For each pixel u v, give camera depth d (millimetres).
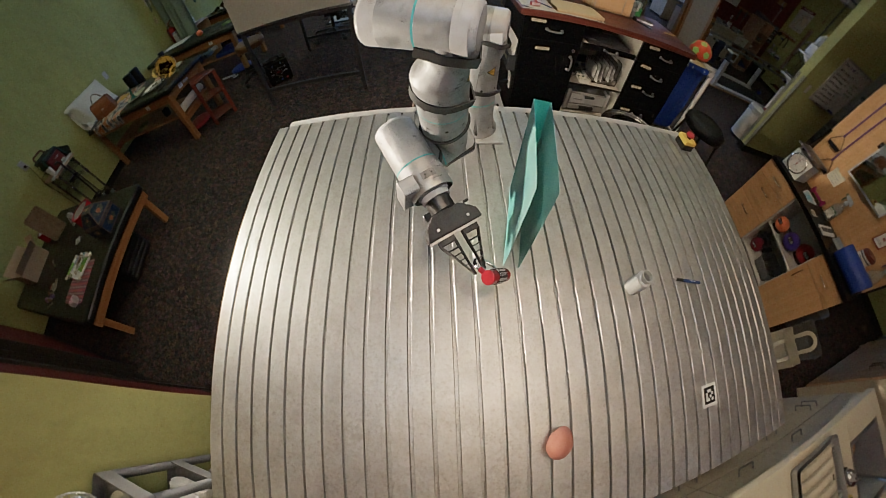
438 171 570
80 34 1127
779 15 2619
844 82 1008
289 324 656
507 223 760
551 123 527
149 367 1303
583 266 720
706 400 543
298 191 824
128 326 1337
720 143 1385
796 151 1027
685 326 640
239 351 615
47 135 1124
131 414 589
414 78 412
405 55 2750
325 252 734
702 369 589
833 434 397
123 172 2226
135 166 2244
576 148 907
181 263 1663
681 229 777
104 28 1378
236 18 1450
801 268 1058
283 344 628
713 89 3077
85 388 427
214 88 2167
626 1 1171
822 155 932
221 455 489
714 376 574
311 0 1511
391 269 715
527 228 673
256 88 2643
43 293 986
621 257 731
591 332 645
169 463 663
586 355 622
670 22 4267
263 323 648
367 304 689
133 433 569
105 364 1023
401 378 605
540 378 603
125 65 1884
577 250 739
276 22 1609
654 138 970
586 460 514
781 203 1208
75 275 1059
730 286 693
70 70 1172
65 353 739
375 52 2816
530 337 644
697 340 627
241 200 1895
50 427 277
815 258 942
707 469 455
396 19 294
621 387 584
